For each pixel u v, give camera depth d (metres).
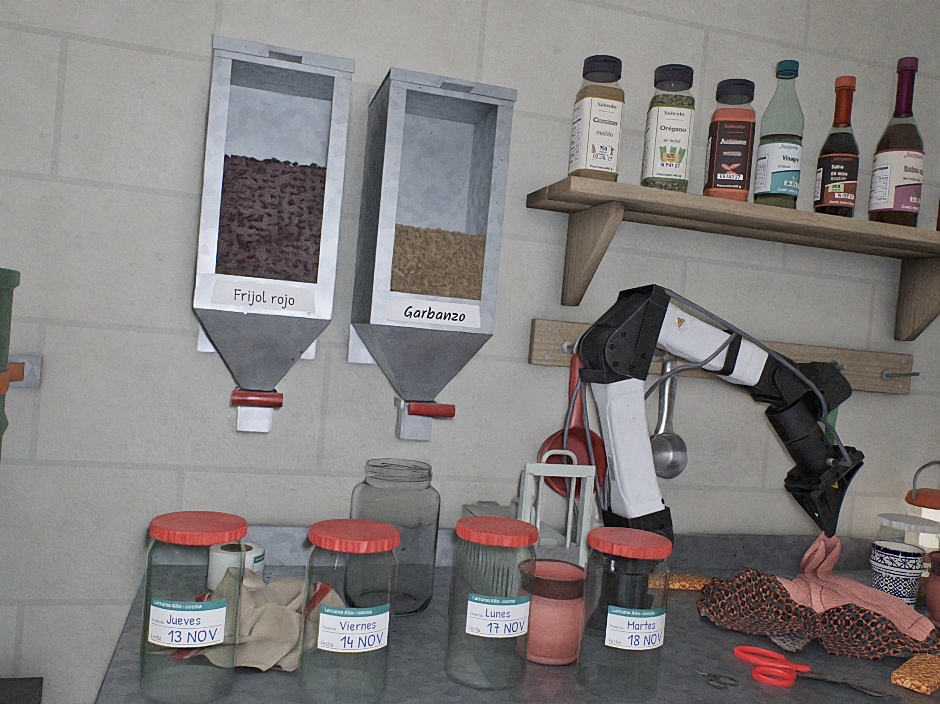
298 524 1.246
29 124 1.121
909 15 1.513
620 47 1.357
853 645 1.078
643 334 1.060
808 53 1.457
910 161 1.326
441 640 0.979
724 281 1.431
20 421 1.134
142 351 1.174
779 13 1.437
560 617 0.922
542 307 1.339
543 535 1.067
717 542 1.428
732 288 1.436
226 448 1.212
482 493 1.325
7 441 1.131
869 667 1.014
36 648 1.153
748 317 1.447
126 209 1.160
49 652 1.158
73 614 1.164
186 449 1.196
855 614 1.104
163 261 1.176
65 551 1.157
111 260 1.157
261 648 0.868
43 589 1.152
